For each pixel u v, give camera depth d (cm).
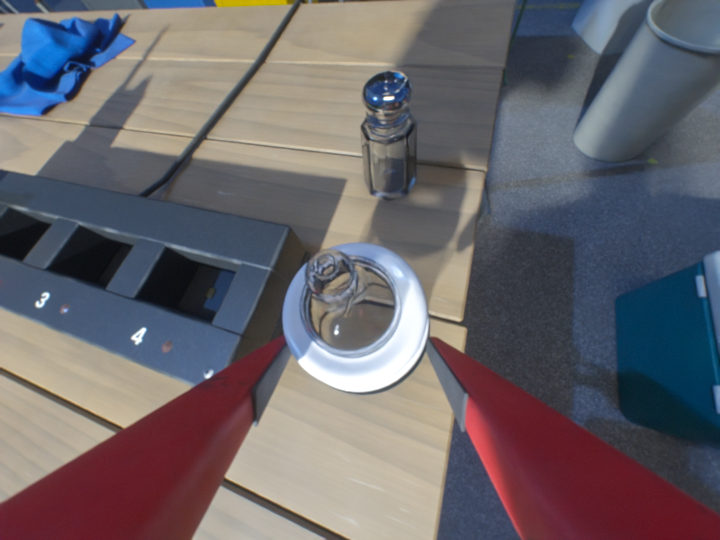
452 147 24.3
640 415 66.5
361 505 15.1
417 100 27.4
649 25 73.3
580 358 79.4
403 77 15.9
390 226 22.0
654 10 78.5
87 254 21.5
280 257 17.0
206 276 21.1
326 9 37.2
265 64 34.1
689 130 103.8
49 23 39.6
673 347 61.6
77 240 20.7
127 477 5.1
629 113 86.6
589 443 6.1
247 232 17.6
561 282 88.7
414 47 30.9
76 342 22.1
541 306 86.7
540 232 96.6
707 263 58.1
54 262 19.7
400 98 15.6
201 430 6.4
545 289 88.6
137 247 18.6
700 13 79.6
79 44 38.8
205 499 5.8
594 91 118.4
